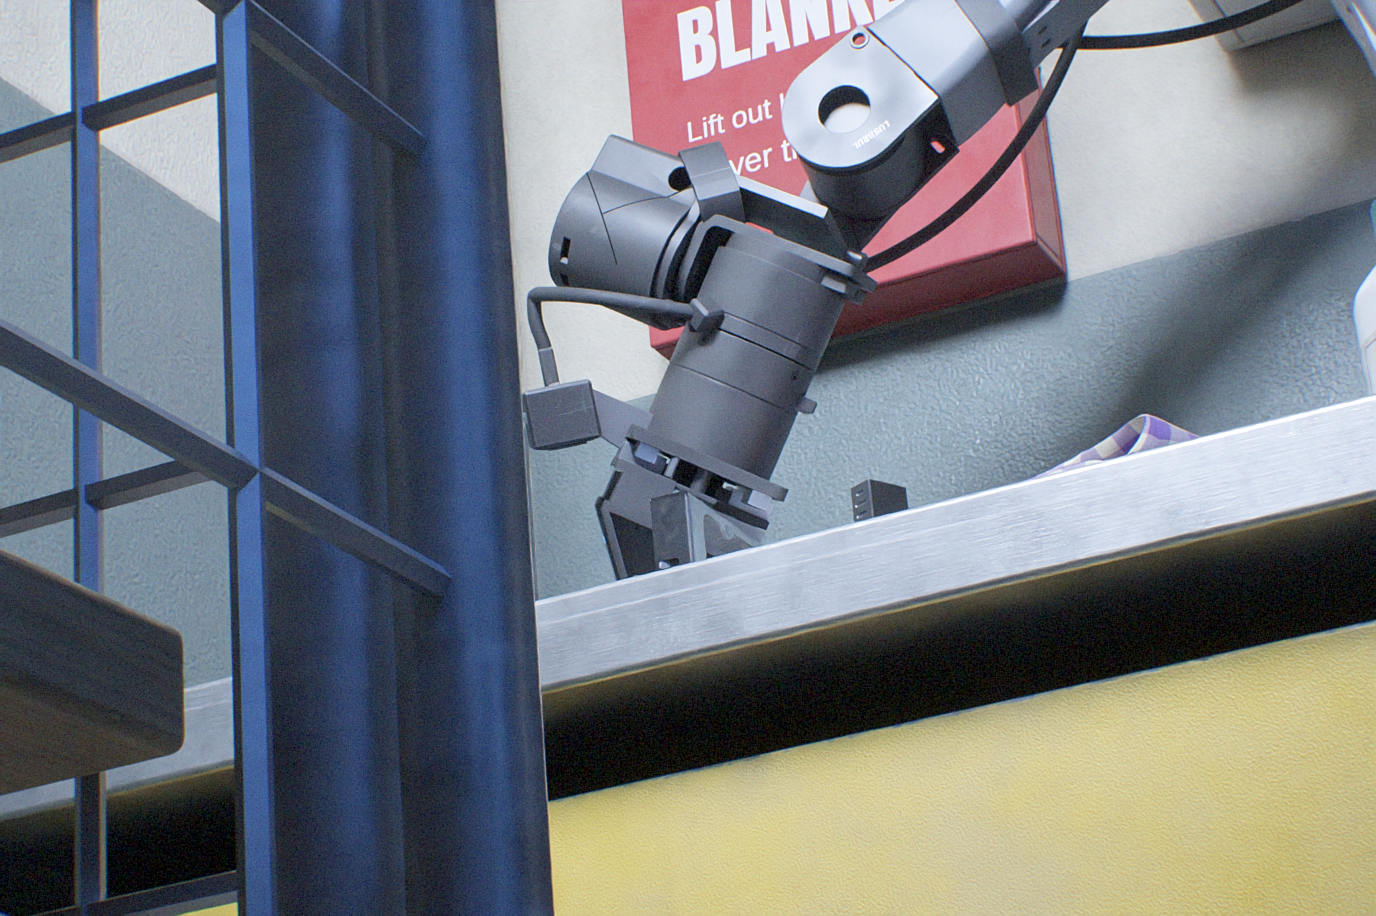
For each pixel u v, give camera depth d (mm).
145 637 348
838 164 1411
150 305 1458
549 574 1753
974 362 1676
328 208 358
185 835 1235
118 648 343
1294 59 1649
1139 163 1670
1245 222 1632
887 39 1425
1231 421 1600
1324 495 1003
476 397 328
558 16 1874
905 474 1674
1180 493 1025
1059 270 1655
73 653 335
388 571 313
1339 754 1003
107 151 1456
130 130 1479
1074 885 1029
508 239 338
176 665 352
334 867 329
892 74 1420
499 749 313
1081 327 1655
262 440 294
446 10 346
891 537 1067
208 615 1439
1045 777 1045
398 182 340
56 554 1342
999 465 1651
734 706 1140
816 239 1441
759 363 1396
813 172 1431
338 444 347
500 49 1883
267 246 361
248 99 307
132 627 346
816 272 1403
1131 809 1028
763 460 1407
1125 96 1687
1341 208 1610
